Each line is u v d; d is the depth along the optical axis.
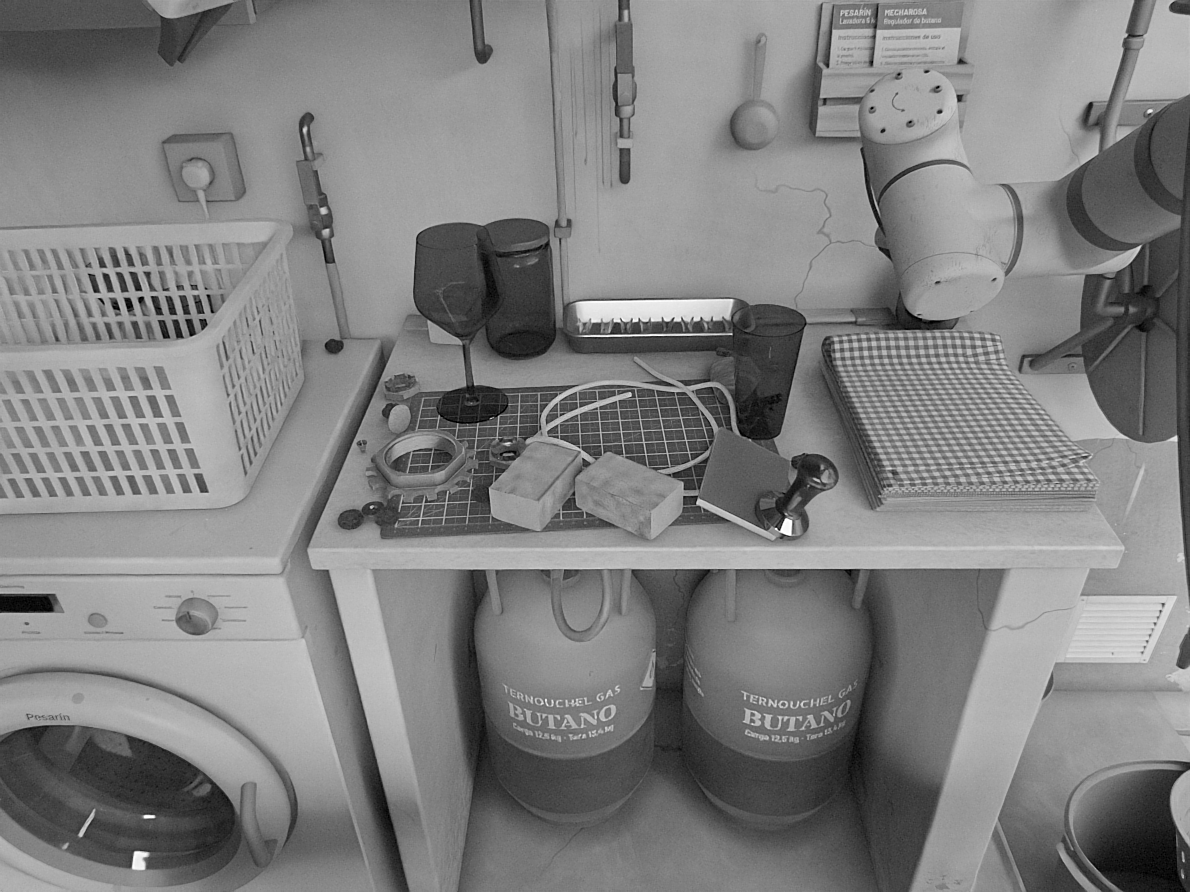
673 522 0.972
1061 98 1.212
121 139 1.288
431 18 1.185
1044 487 0.959
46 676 1.067
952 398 1.093
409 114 1.255
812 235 1.330
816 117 1.195
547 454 1.013
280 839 1.203
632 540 0.955
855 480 1.028
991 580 1.036
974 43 1.179
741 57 1.198
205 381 0.947
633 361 1.273
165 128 1.277
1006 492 0.960
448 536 0.971
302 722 1.119
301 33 1.201
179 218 1.351
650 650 1.462
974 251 0.906
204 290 1.232
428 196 1.318
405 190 1.315
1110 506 1.584
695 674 1.481
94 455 0.993
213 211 1.343
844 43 1.170
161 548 0.987
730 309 1.353
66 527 1.023
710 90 1.223
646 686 1.487
